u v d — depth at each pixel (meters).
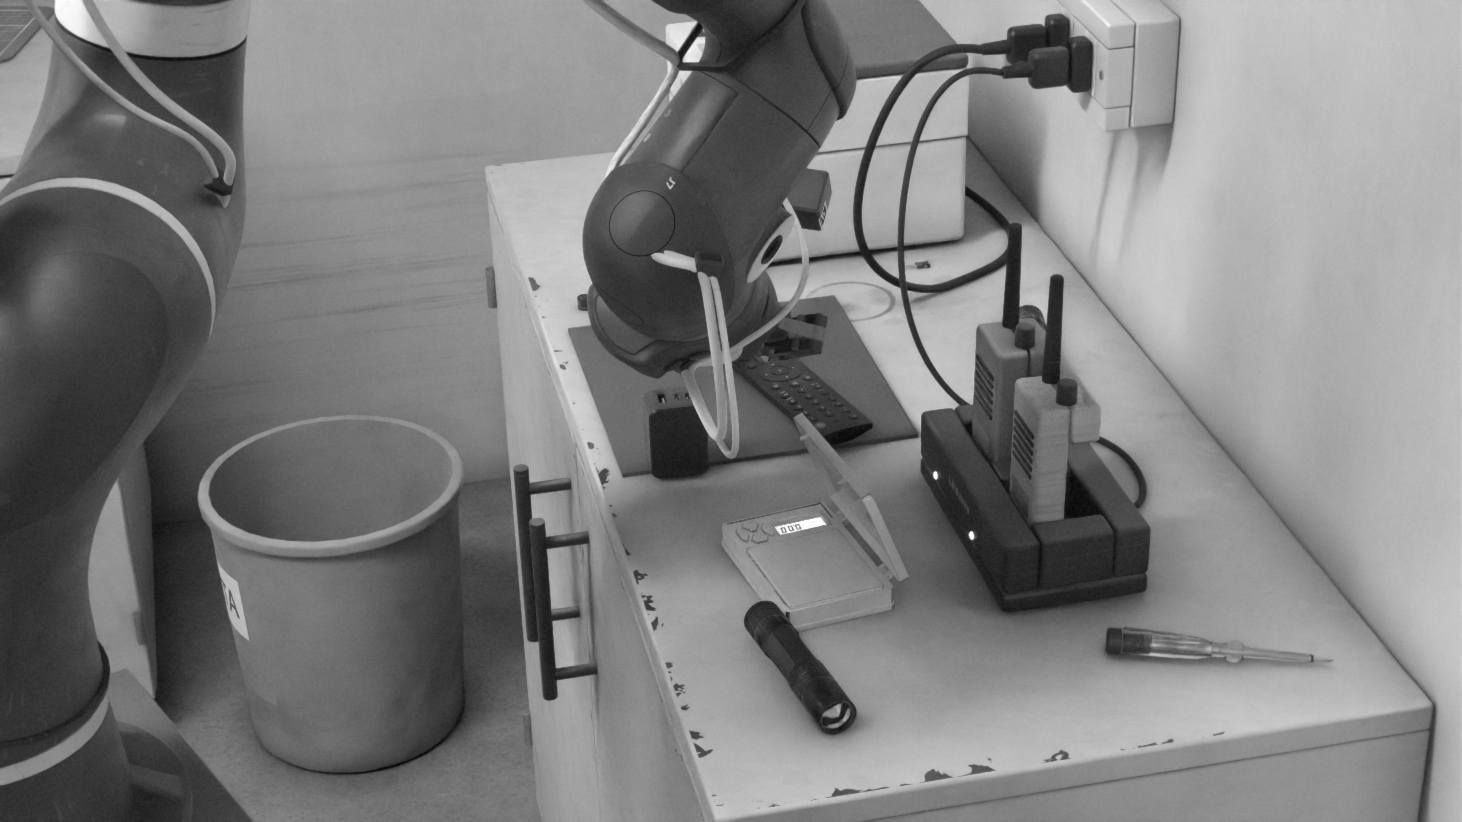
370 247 3.154
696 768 1.463
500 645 3.000
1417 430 1.477
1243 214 1.692
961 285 2.023
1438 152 1.406
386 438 2.851
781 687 1.529
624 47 3.102
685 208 1.342
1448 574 1.462
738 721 1.499
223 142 1.333
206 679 2.954
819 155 2.022
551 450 2.024
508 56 3.073
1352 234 1.529
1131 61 1.763
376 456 2.866
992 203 2.166
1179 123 1.786
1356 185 1.515
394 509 2.892
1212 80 1.715
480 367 3.270
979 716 1.497
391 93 3.062
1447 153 1.395
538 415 2.090
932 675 1.536
